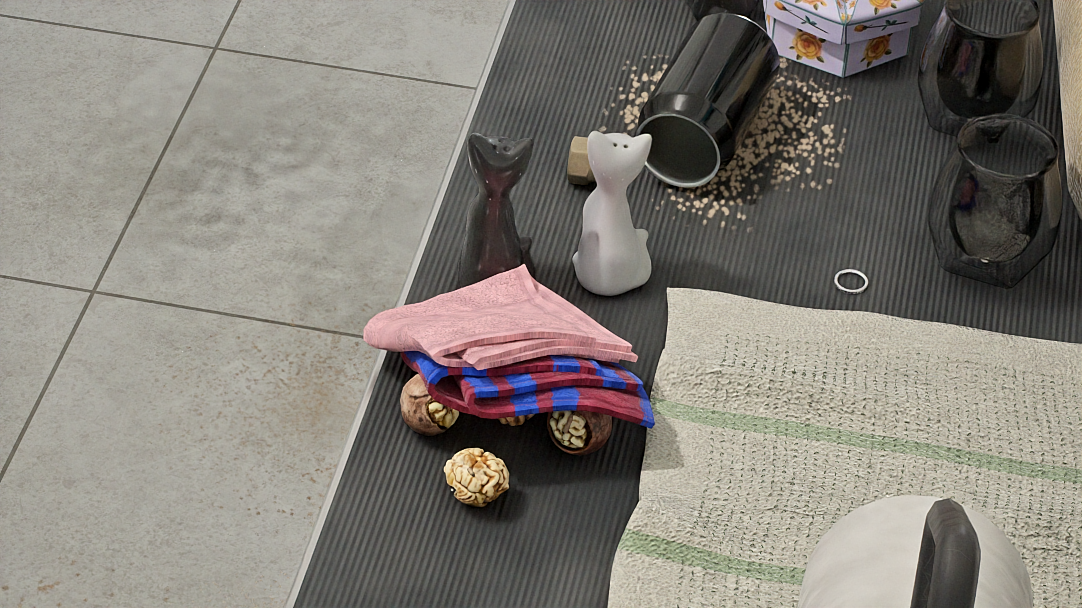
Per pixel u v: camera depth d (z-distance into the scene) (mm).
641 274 1601
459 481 1450
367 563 1435
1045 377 1558
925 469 1498
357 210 2609
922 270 1632
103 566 2249
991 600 881
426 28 2838
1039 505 1475
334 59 2791
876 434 1517
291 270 2540
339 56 2796
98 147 2668
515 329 1476
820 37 1764
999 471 1499
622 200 1571
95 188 2620
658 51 1790
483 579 1429
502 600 1419
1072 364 1566
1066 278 1631
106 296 2502
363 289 2523
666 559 1435
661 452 1496
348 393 2417
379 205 2616
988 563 906
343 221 2596
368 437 1506
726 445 1506
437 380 1457
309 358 2449
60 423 2374
